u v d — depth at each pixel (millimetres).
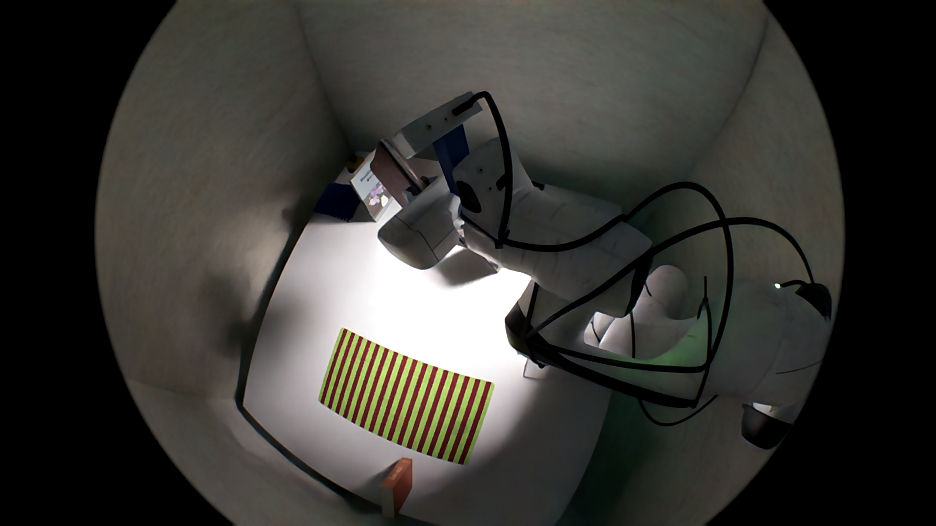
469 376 582
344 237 813
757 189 281
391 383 567
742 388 52
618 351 278
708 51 252
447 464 437
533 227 188
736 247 375
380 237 256
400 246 234
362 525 218
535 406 529
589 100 649
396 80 783
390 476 319
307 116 830
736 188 385
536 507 323
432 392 558
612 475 441
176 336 255
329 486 362
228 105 402
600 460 584
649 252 127
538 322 231
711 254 500
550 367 579
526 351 227
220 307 524
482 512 327
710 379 81
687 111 481
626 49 431
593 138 778
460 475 415
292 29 485
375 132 1083
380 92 850
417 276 738
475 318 671
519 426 500
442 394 555
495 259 223
